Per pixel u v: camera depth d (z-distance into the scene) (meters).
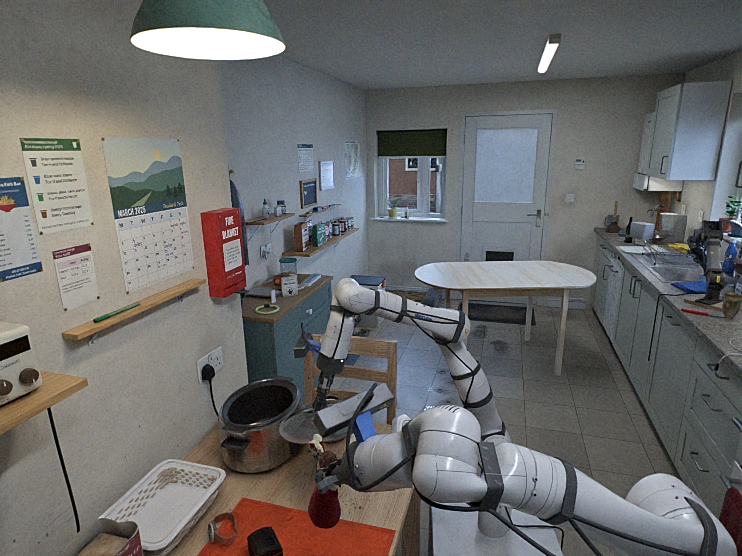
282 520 1.259
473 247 5.234
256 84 2.945
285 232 3.460
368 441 0.649
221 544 1.174
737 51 3.290
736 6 2.225
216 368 1.712
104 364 1.233
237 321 1.847
